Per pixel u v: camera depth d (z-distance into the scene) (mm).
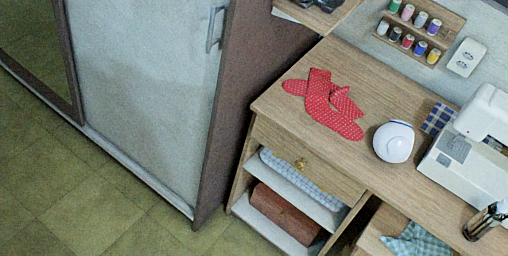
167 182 1811
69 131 2049
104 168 1961
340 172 1273
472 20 1295
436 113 1440
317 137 1295
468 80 1411
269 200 1773
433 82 1491
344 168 1243
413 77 1526
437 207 1212
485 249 1154
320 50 1540
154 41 1286
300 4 1092
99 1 1341
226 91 1207
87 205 1842
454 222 1191
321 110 1357
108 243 1759
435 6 1325
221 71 1121
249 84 1330
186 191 1750
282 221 1805
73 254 1710
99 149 2017
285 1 1104
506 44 1272
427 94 1490
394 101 1443
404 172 1268
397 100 1448
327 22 1080
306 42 1574
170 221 1859
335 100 1394
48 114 2087
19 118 2047
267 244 1868
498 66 1325
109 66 1538
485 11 1257
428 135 1374
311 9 1102
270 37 1246
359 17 1518
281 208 1752
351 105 1392
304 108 1358
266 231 1827
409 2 1367
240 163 1610
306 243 1789
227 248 1828
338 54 1543
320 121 1329
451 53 1394
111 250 1744
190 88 1313
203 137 1432
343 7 1129
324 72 1467
